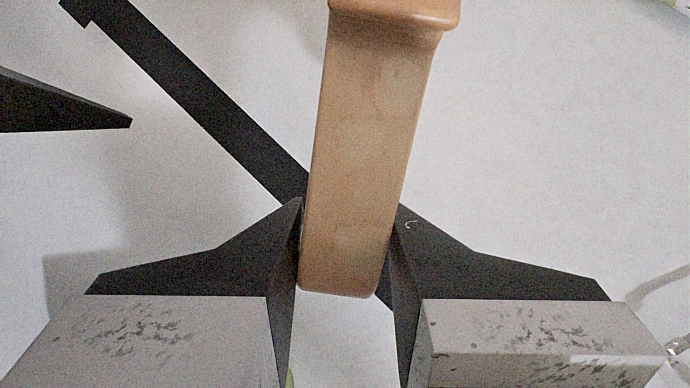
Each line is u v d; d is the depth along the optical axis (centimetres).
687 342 20.9
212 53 27.2
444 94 25.1
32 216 29.7
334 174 9.5
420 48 8.1
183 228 28.0
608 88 23.8
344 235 10.2
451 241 9.3
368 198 9.7
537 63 24.3
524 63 24.4
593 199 24.1
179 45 27.6
